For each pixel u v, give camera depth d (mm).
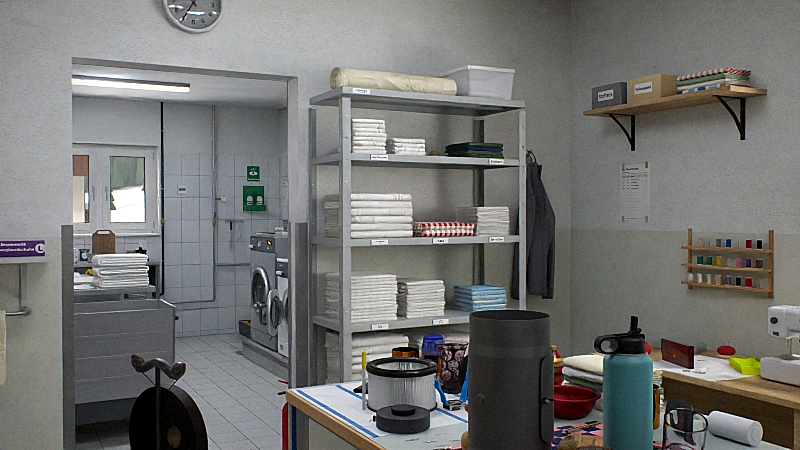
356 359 3353
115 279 5168
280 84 7138
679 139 3683
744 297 3370
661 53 3778
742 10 3366
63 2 3088
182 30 3308
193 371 6574
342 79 3333
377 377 1843
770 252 3231
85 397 4460
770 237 3237
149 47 3251
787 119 3179
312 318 3573
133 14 3218
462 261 4031
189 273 8432
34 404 3052
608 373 1405
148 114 8205
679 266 3690
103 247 7748
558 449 1494
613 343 1406
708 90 3244
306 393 2040
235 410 5270
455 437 1640
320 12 3627
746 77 3282
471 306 3674
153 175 8361
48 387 3076
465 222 3782
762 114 3282
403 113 3850
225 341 8110
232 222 8651
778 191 3218
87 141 7914
